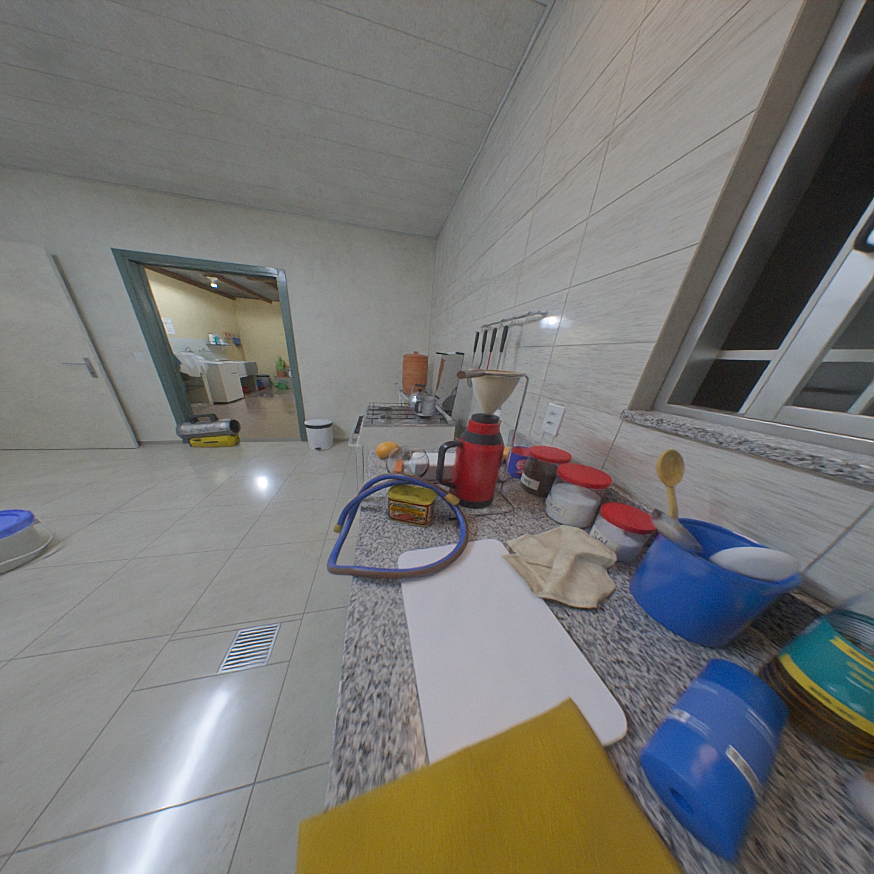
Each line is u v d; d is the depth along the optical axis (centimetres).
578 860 17.6
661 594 34.7
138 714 73.4
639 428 52.7
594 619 35.4
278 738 70.5
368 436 140.4
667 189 47.4
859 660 22.0
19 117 132.1
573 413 70.7
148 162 159.9
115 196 187.2
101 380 220.7
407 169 152.3
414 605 35.0
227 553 131.7
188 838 55.5
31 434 228.8
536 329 87.1
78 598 104.7
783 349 42.5
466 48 91.1
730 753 20.6
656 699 27.2
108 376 232.3
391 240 233.1
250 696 78.6
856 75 34.6
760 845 19.1
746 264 43.3
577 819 19.0
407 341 273.9
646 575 37.2
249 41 92.9
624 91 55.6
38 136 144.2
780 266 110.4
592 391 64.3
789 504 33.4
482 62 95.1
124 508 161.5
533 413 89.1
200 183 177.9
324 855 17.5
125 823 56.8
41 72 108.6
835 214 97.1
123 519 151.7
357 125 124.8
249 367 558.5
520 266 96.8
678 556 32.7
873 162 89.6
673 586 33.3
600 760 22.0
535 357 87.8
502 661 29.1
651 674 29.4
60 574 114.6
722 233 42.8
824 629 24.3
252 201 196.3
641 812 19.9
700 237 42.6
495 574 40.9
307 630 98.0
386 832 18.4
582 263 67.3
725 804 18.3
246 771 64.7
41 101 122.2
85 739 68.3
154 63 102.3
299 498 183.6
